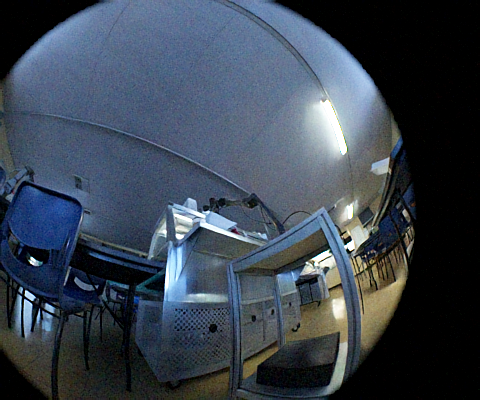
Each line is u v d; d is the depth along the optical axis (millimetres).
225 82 957
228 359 454
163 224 1366
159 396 216
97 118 1231
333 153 1264
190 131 1487
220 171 1955
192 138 1564
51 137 1233
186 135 1533
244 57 656
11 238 1399
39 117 854
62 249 316
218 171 1957
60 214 341
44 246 274
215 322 593
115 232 3577
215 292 699
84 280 1004
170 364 358
